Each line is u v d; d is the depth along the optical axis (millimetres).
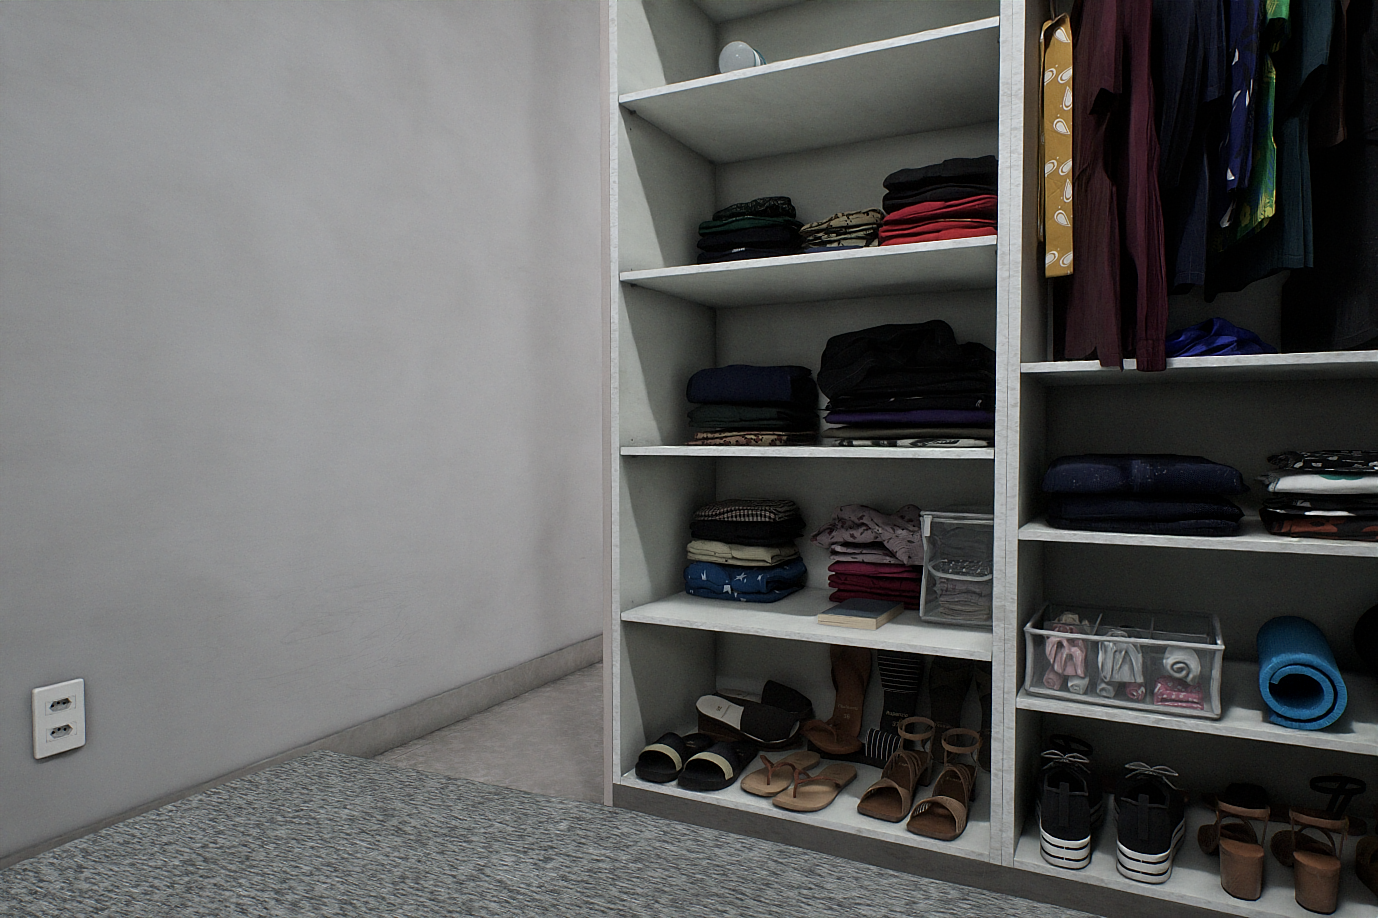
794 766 1730
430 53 2324
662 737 1815
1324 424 1568
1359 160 1293
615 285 1714
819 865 723
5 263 1464
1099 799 1527
